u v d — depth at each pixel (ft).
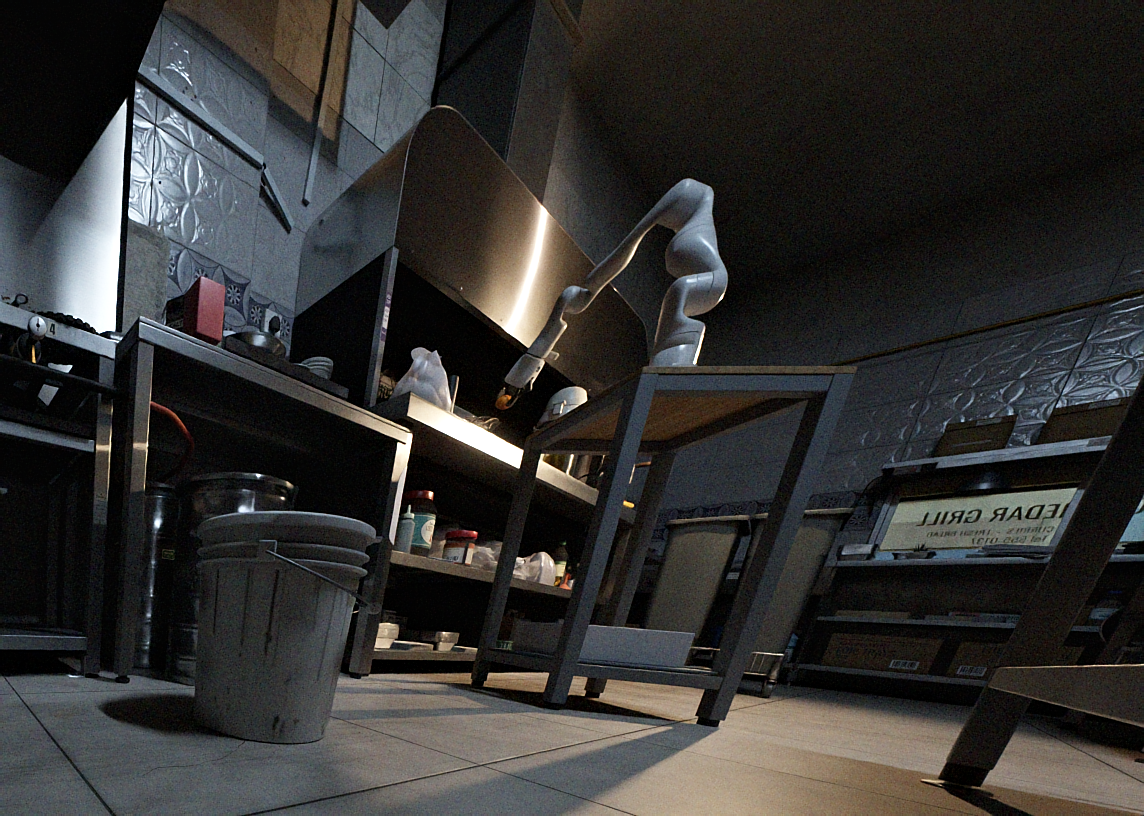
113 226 4.458
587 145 7.459
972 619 7.700
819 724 4.146
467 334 7.144
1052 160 7.183
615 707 4.232
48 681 3.446
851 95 6.701
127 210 4.407
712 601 6.747
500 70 5.012
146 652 4.466
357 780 1.779
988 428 7.849
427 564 5.246
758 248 9.623
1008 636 8.055
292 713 2.164
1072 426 7.165
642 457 11.411
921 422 8.754
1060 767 2.980
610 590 7.938
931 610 8.763
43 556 5.021
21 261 4.184
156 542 4.208
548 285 5.656
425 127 4.198
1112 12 5.425
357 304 4.805
